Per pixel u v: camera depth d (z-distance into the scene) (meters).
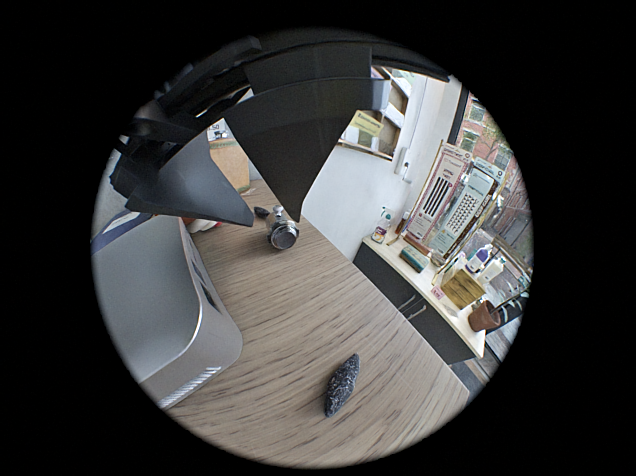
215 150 0.130
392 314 0.083
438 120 0.462
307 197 0.425
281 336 0.067
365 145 0.374
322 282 0.100
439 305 0.500
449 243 0.536
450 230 0.516
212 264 0.096
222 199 0.069
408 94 0.258
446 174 0.443
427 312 0.568
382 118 0.301
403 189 0.795
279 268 0.105
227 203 0.073
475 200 0.354
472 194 0.359
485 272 0.358
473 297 0.399
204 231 0.125
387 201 0.761
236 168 0.174
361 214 0.679
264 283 0.092
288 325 0.073
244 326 0.067
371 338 0.070
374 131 0.324
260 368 0.051
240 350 0.052
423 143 0.572
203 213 0.057
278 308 0.080
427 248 0.786
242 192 0.210
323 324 0.076
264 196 0.208
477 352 0.265
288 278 0.099
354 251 0.945
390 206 0.833
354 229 0.738
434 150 0.601
